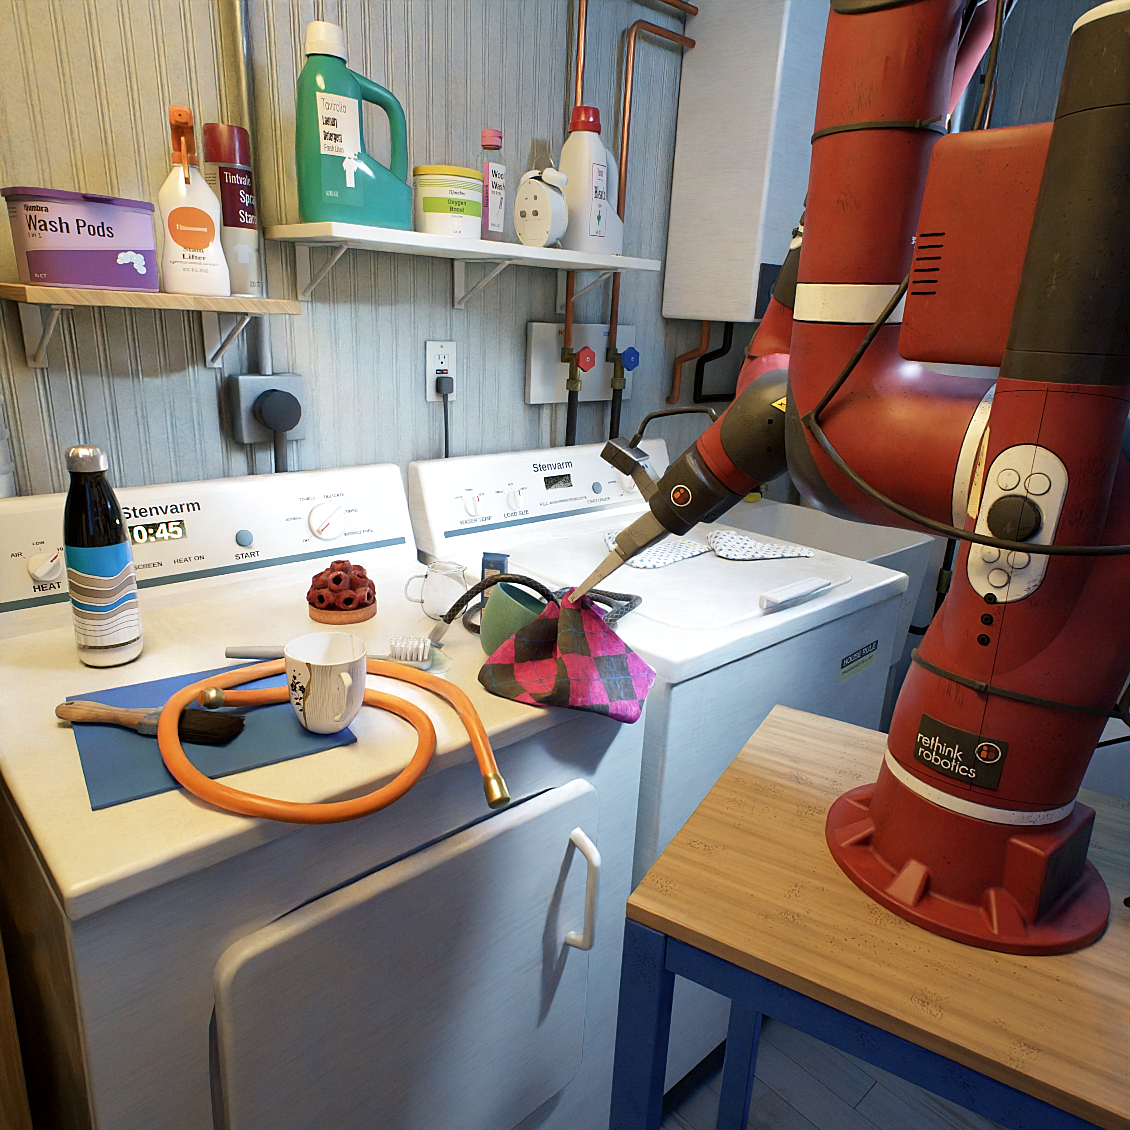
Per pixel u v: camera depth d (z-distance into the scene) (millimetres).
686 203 1909
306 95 1207
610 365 1923
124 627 1002
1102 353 533
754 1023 1038
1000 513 571
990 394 652
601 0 1679
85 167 1165
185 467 1353
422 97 1471
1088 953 600
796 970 567
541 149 1668
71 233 1034
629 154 1829
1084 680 579
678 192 1920
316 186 1234
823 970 569
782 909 624
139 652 1033
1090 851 717
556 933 1066
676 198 1927
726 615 1274
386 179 1278
